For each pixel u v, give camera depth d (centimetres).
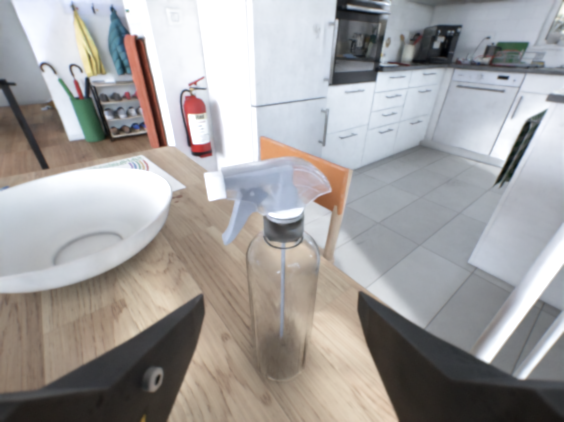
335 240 72.5
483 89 253.5
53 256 41.8
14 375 28.2
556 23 249.6
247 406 26.2
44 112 439.4
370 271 144.1
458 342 110.3
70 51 288.0
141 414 7.4
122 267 41.9
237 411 25.8
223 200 60.3
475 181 243.7
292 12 139.6
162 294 37.6
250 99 151.5
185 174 71.7
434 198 214.9
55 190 48.0
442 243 165.8
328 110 179.3
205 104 192.1
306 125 180.6
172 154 84.2
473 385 5.8
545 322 119.2
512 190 123.9
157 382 7.7
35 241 42.7
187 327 10.0
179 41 165.3
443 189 228.8
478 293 132.6
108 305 35.9
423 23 313.2
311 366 29.6
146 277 40.2
